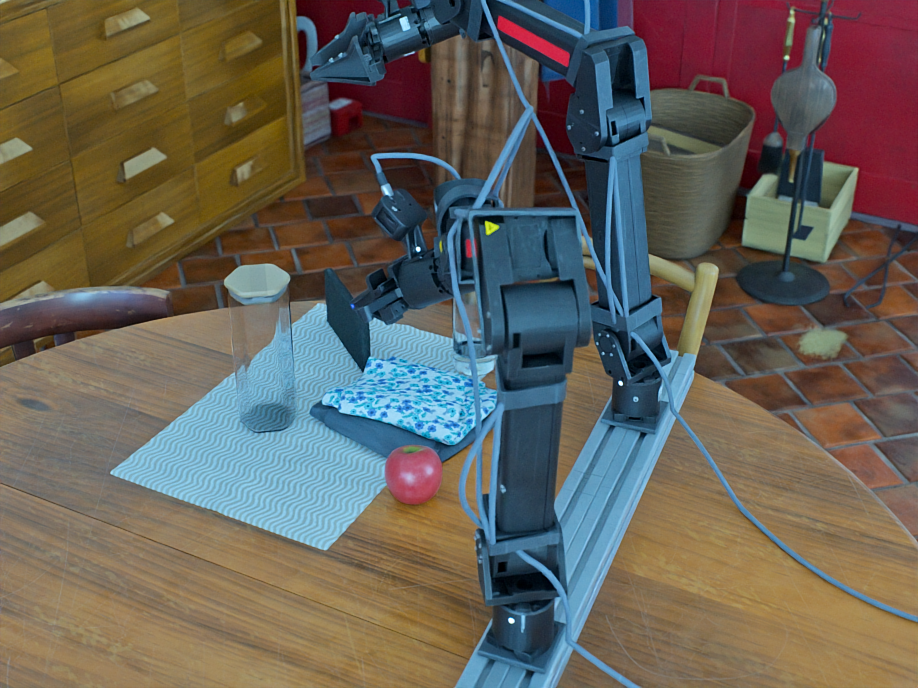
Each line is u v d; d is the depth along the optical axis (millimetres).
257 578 1435
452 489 1573
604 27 3849
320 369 1802
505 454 1159
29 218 3146
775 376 3205
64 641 1351
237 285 1577
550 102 4314
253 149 3918
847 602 1405
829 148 3942
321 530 1504
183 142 3619
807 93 3242
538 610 1242
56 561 1458
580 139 1486
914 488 2818
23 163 3111
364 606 1397
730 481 1588
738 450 1643
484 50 3585
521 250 1111
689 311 1837
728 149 3578
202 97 3644
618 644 1350
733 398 1745
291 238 3843
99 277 3451
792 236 3491
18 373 1793
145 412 1712
